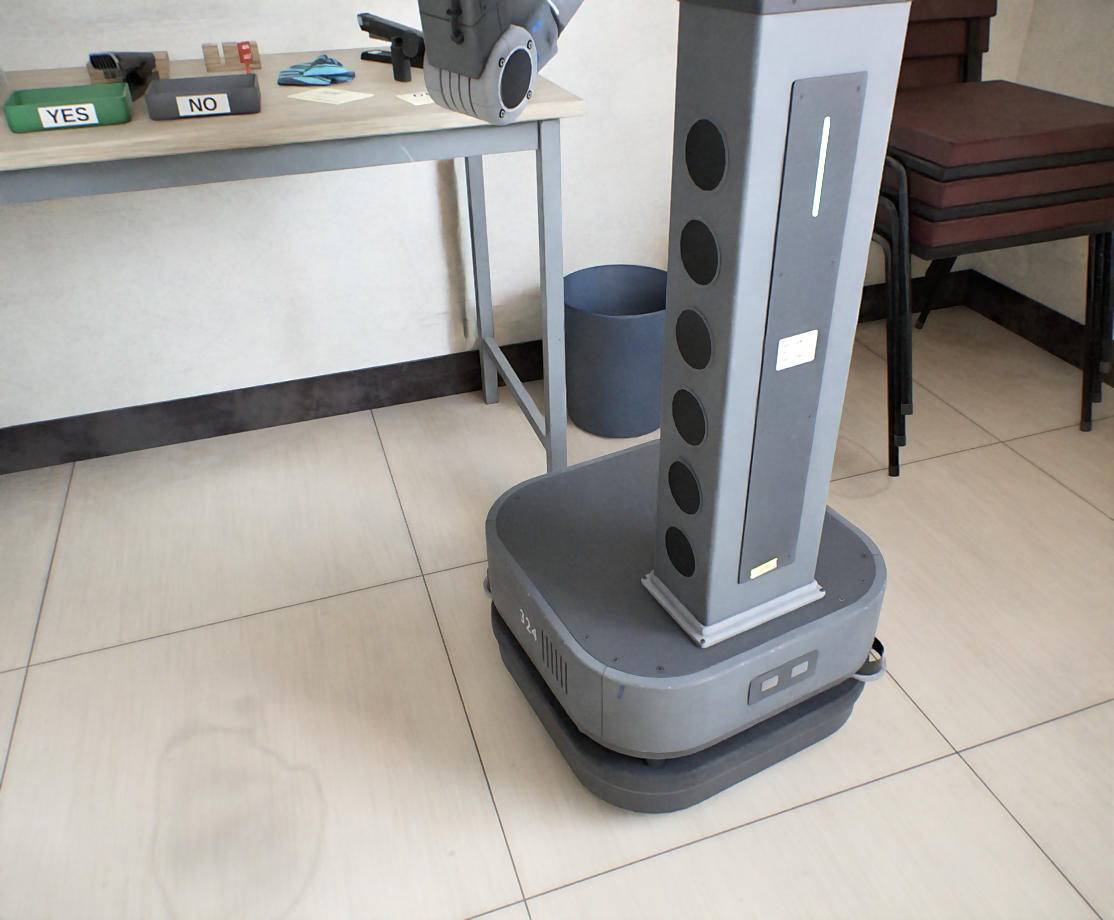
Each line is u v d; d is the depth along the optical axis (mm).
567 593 1079
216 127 1090
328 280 1811
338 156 1167
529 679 1166
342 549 1566
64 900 1031
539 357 2057
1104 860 1054
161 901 1028
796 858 1062
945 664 1318
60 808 1134
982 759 1176
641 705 970
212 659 1348
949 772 1160
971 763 1171
